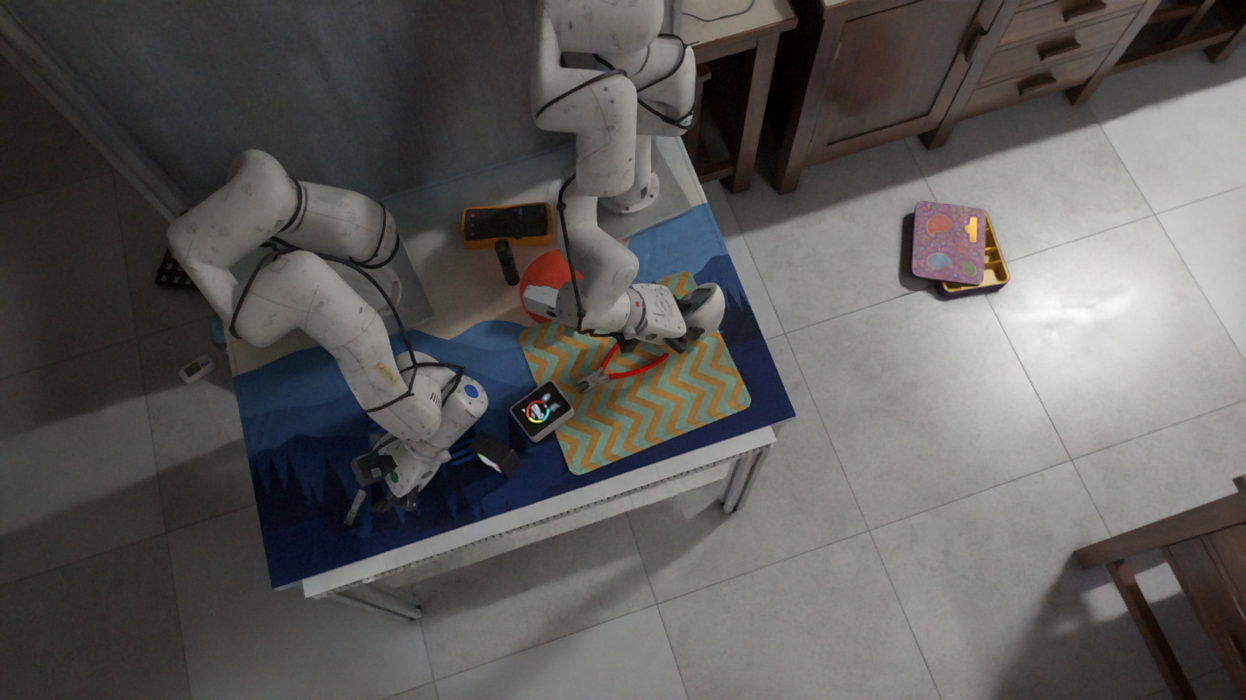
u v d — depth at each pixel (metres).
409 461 1.467
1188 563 1.961
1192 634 2.342
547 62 1.224
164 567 2.452
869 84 2.424
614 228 1.775
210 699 2.331
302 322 1.190
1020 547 2.428
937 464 2.512
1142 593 2.241
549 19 1.226
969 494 2.481
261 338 1.175
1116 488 2.479
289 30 1.371
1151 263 2.716
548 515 1.596
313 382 1.689
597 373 1.671
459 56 1.537
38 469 2.556
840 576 2.410
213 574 2.443
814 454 2.528
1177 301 2.671
